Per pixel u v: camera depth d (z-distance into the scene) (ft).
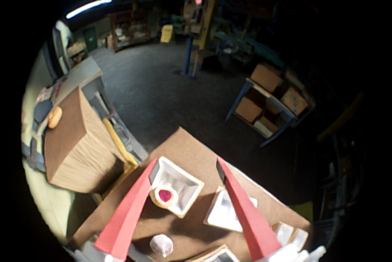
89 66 1.556
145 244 0.455
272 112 4.504
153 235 0.527
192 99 5.548
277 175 3.893
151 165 0.317
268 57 10.432
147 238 0.497
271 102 6.335
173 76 6.591
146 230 0.540
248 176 3.741
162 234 0.550
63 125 0.523
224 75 7.917
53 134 0.415
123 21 6.644
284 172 4.019
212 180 0.881
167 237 0.542
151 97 5.185
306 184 3.685
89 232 0.288
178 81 6.318
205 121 4.872
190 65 7.973
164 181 0.743
